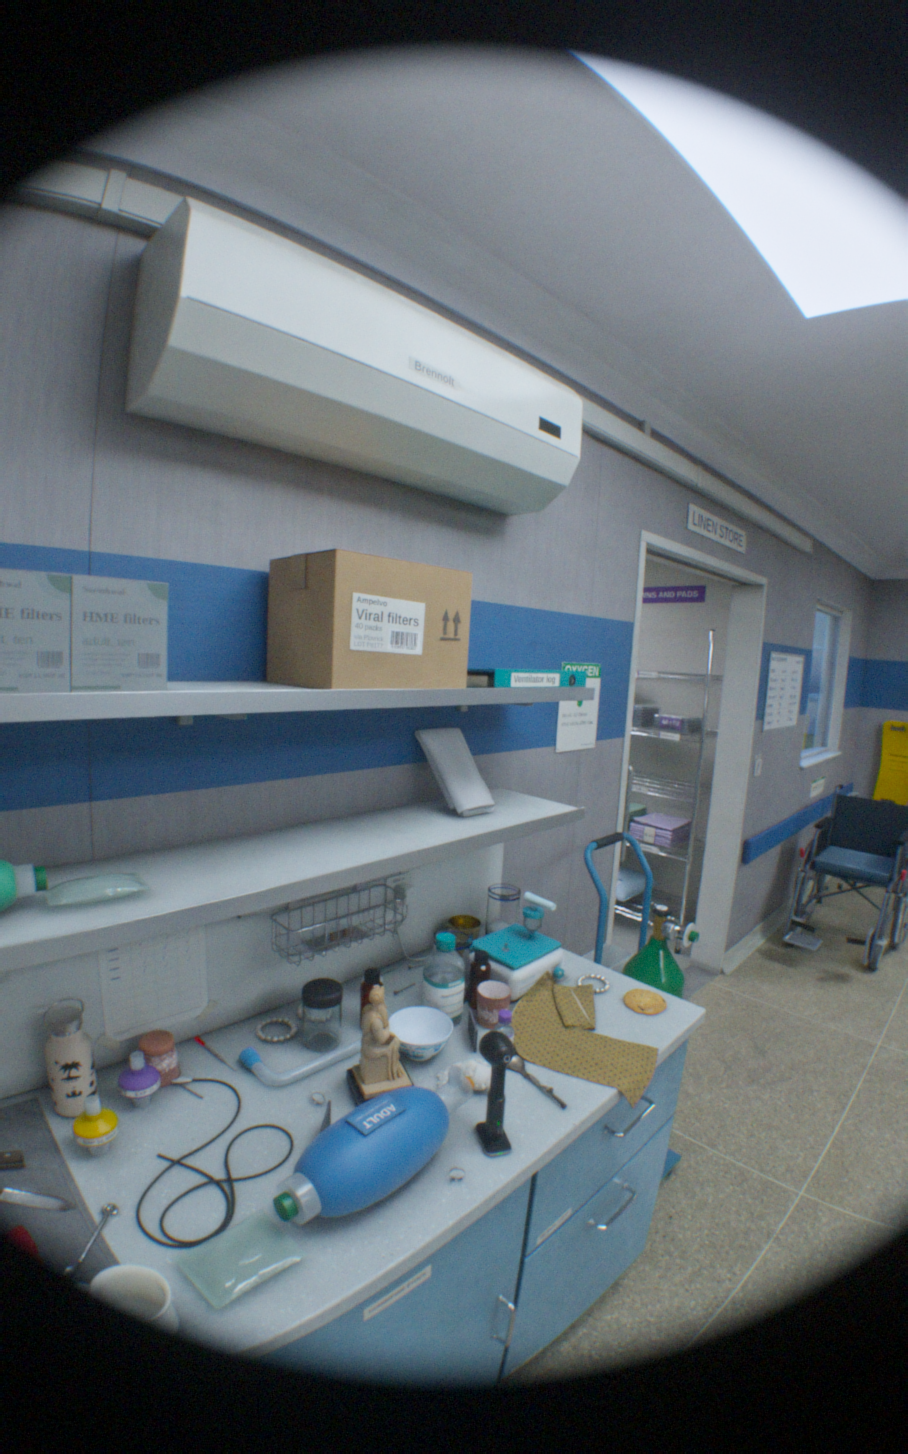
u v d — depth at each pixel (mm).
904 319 1290
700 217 1060
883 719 4657
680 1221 1576
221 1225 689
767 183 918
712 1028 2592
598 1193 1084
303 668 1004
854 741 4772
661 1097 1224
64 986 923
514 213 1105
